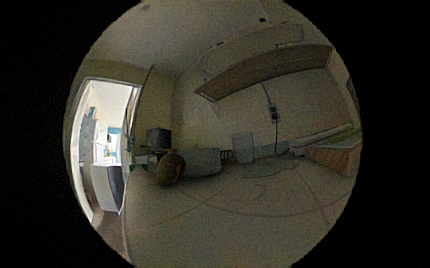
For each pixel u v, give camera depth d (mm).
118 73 510
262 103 467
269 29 180
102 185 347
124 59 482
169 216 65
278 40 242
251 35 284
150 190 130
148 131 676
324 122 191
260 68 344
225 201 101
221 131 654
